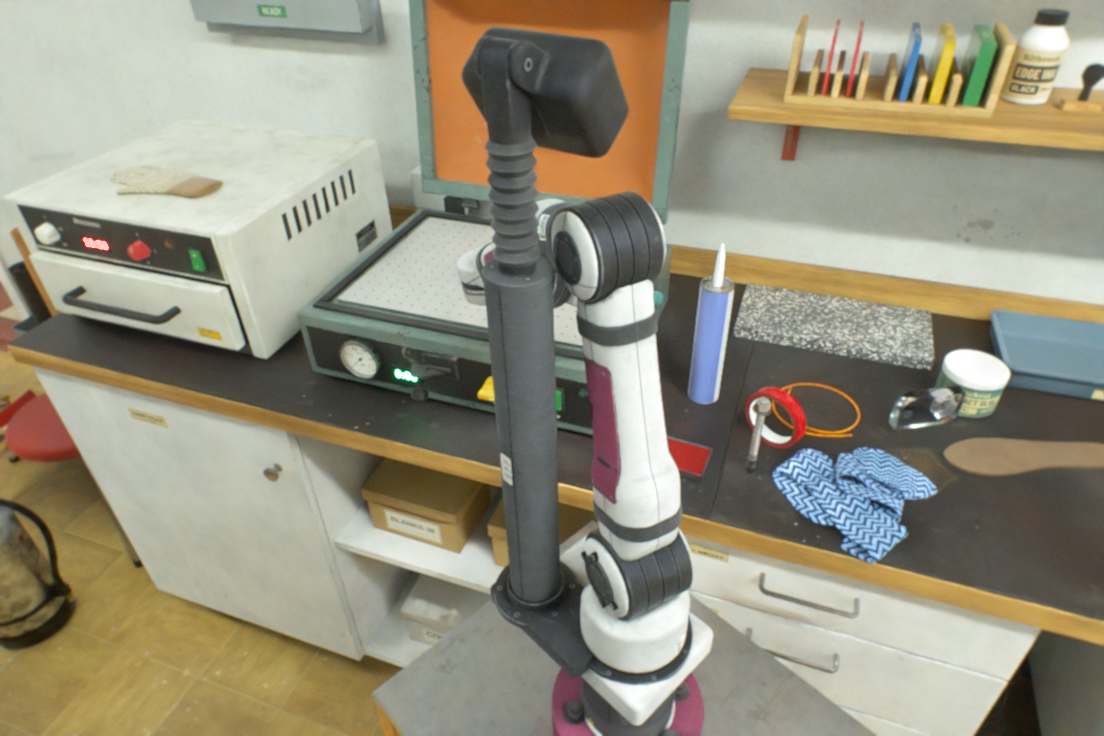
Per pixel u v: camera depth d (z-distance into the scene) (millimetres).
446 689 881
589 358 571
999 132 1025
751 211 1460
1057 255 1310
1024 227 1302
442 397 1203
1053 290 1346
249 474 1394
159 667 1814
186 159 1444
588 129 472
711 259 1511
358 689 1753
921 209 1345
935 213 1341
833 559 967
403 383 1214
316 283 1410
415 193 1661
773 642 1133
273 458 1333
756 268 1488
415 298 1222
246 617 1782
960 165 1281
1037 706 1578
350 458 1483
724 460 1104
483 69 448
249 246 1221
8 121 2073
